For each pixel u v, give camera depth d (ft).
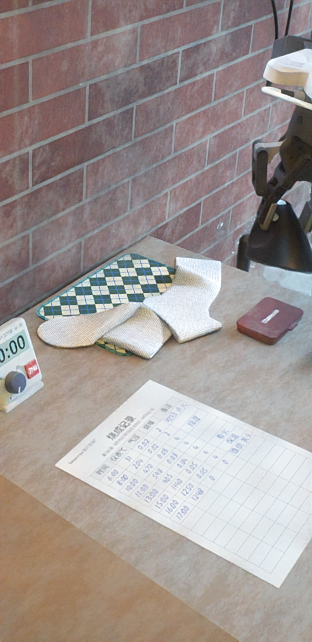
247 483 3.191
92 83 4.105
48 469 3.232
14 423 3.458
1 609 2.668
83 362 3.833
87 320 4.068
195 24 4.689
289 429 3.469
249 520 3.030
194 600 2.729
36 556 2.853
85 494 3.123
